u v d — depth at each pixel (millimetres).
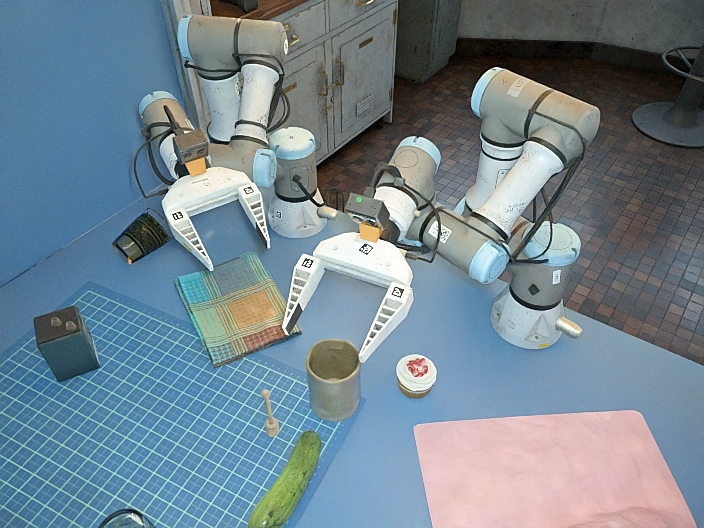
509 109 817
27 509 817
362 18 2682
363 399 944
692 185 2909
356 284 1134
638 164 3040
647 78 3728
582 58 3923
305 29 2385
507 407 938
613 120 3359
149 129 866
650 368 997
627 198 2832
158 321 1060
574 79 3721
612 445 878
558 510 816
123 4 1108
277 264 1174
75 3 1031
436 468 852
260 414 923
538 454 864
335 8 2490
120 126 1207
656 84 3670
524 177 780
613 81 3701
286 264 1174
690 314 2298
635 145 3170
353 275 714
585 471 844
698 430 914
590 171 2994
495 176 912
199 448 881
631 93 3588
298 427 907
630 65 3834
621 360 1008
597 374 987
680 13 3558
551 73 3781
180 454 874
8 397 945
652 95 3569
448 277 1150
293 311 686
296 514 811
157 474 852
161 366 988
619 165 3033
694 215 2740
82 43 1070
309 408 931
